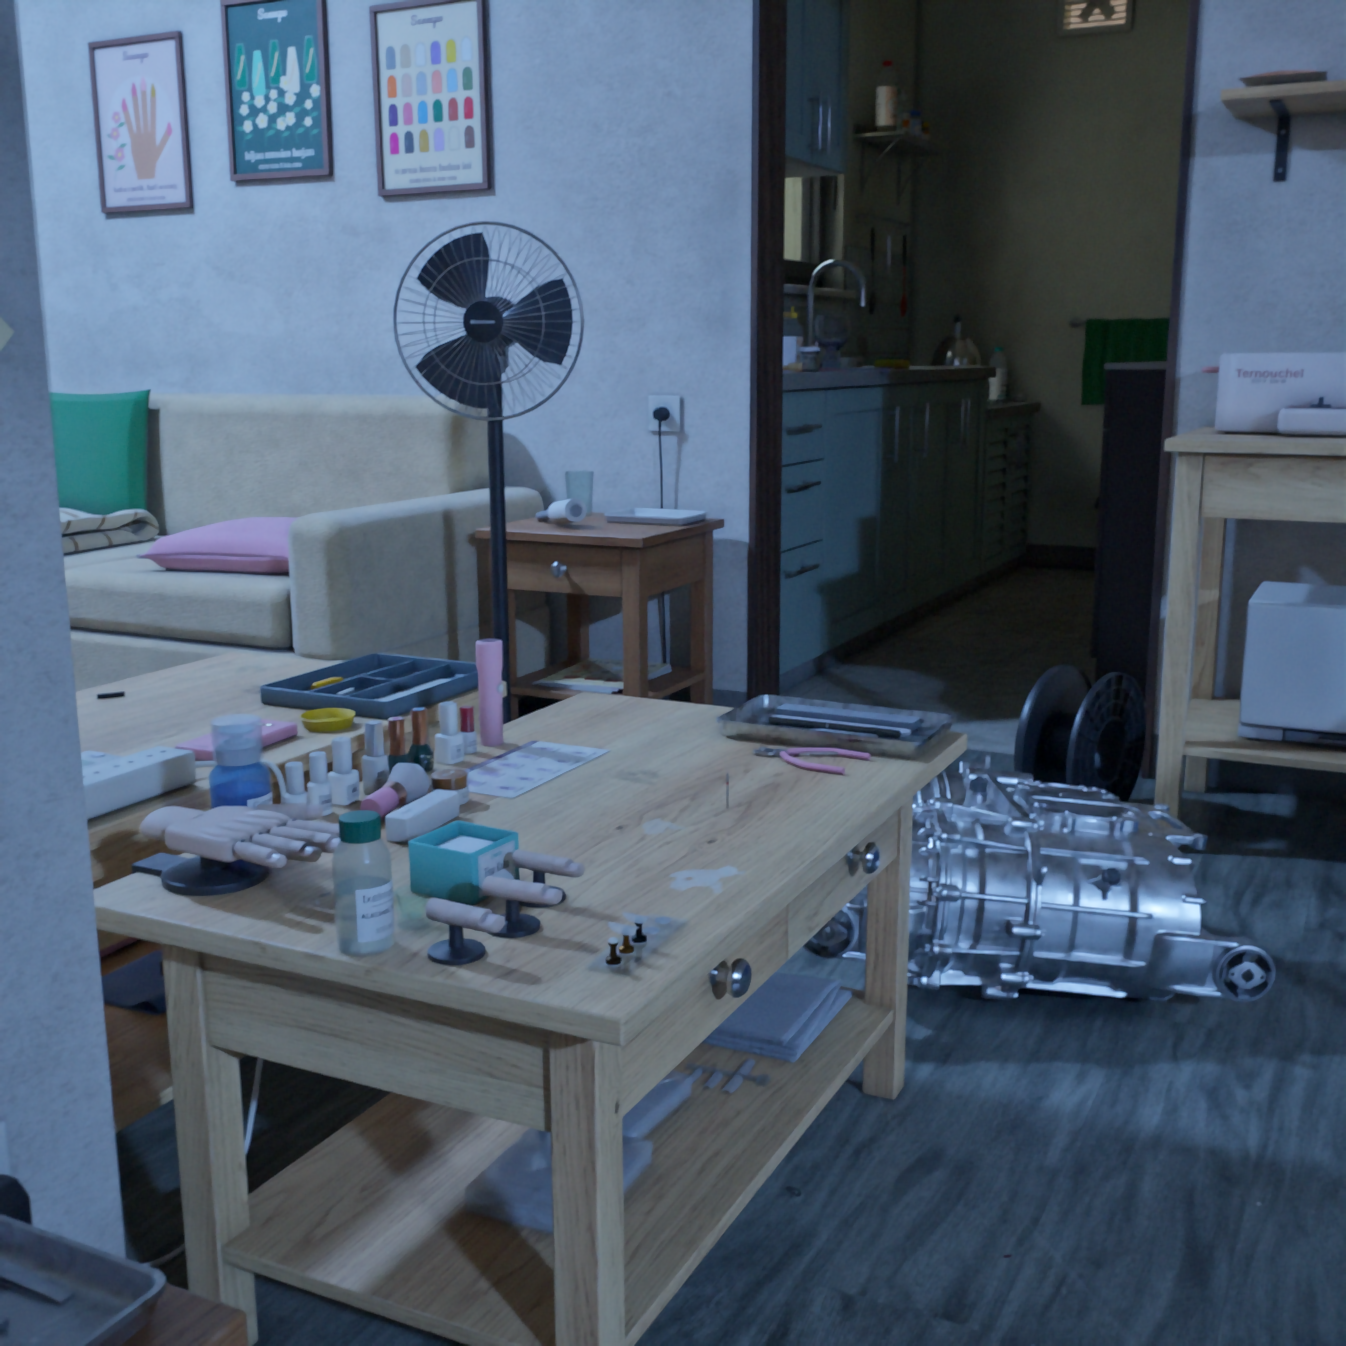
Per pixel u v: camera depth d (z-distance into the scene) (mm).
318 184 3879
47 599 1112
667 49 3388
